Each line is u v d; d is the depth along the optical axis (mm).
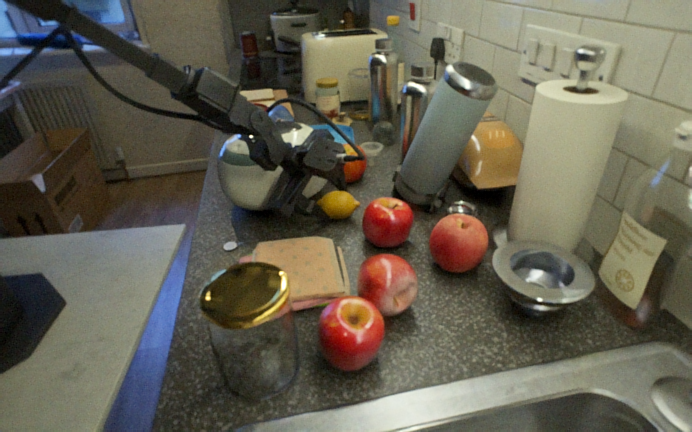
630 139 529
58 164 2045
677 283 492
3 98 2230
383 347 471
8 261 617
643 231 439
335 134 1024
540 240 560
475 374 437
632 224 454
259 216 719
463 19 924
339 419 397
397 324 500
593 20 563
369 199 756
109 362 454
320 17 1909
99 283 567
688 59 446
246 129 550
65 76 2475
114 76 2557
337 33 1194
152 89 2640
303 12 1819
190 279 583
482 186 662
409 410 403
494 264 495
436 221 687
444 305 524
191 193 2687
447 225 551
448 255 542
